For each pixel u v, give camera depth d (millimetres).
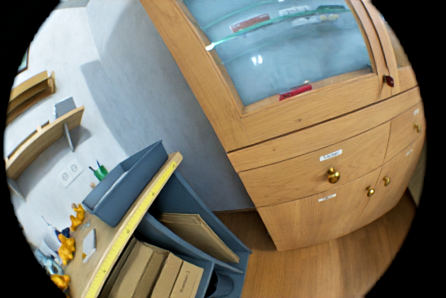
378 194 209
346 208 281
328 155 219
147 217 265
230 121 243
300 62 404
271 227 410
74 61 401
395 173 144
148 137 864
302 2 234
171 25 165
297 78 445
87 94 529
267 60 444
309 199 296
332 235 391
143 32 481
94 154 539
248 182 312
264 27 219
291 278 404
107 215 160
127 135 777
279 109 207
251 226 887
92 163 516
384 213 232
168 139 825
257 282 480
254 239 777
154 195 257
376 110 127
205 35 428
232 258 582
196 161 861
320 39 311
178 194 441
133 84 671
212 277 538
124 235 163
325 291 200
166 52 535
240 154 275
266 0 286
